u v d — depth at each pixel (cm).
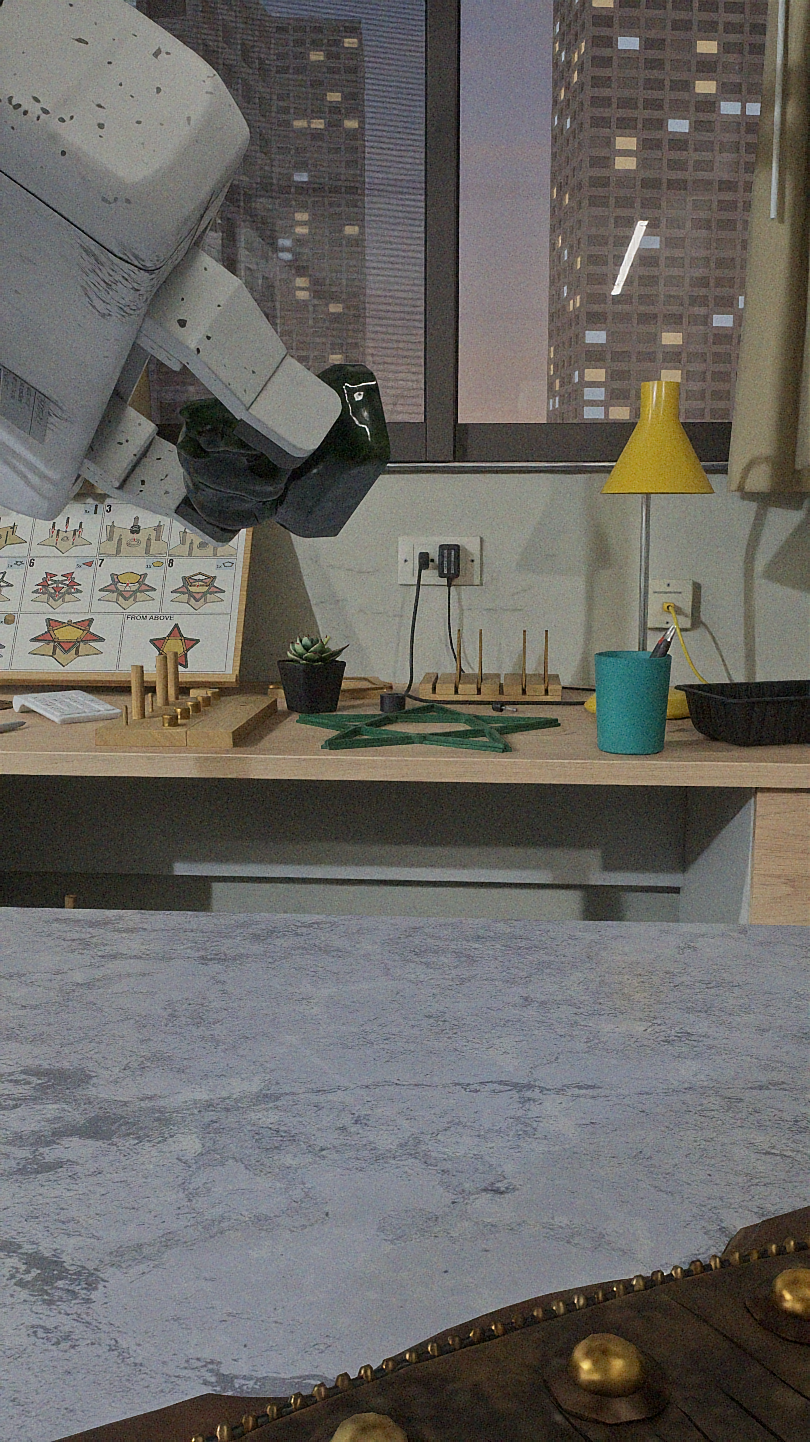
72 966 72.6
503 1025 64.2
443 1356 20.4
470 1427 18.8
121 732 137.5
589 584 187.3
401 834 188.3
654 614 185.0
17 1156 51.0
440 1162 50.5
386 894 197.1
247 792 189.2
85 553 182.8
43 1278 42.8
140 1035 62.9
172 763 133.4
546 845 186.7
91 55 23.0
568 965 72.8
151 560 181.7
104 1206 47.3
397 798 187.5
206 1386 37.5
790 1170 49.9
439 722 153.5
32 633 178.8
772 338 171.4
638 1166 50.2
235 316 28.5
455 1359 20.4
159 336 28.0
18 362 31.0
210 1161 50.6
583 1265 43.5
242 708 152.8
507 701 168.2
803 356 175.7
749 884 135.2
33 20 22.9
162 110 23.3
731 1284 22.3
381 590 189.9
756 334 173.3
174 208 23.6
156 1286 42.3
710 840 161.3
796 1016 65.3
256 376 29.1
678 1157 50.9
